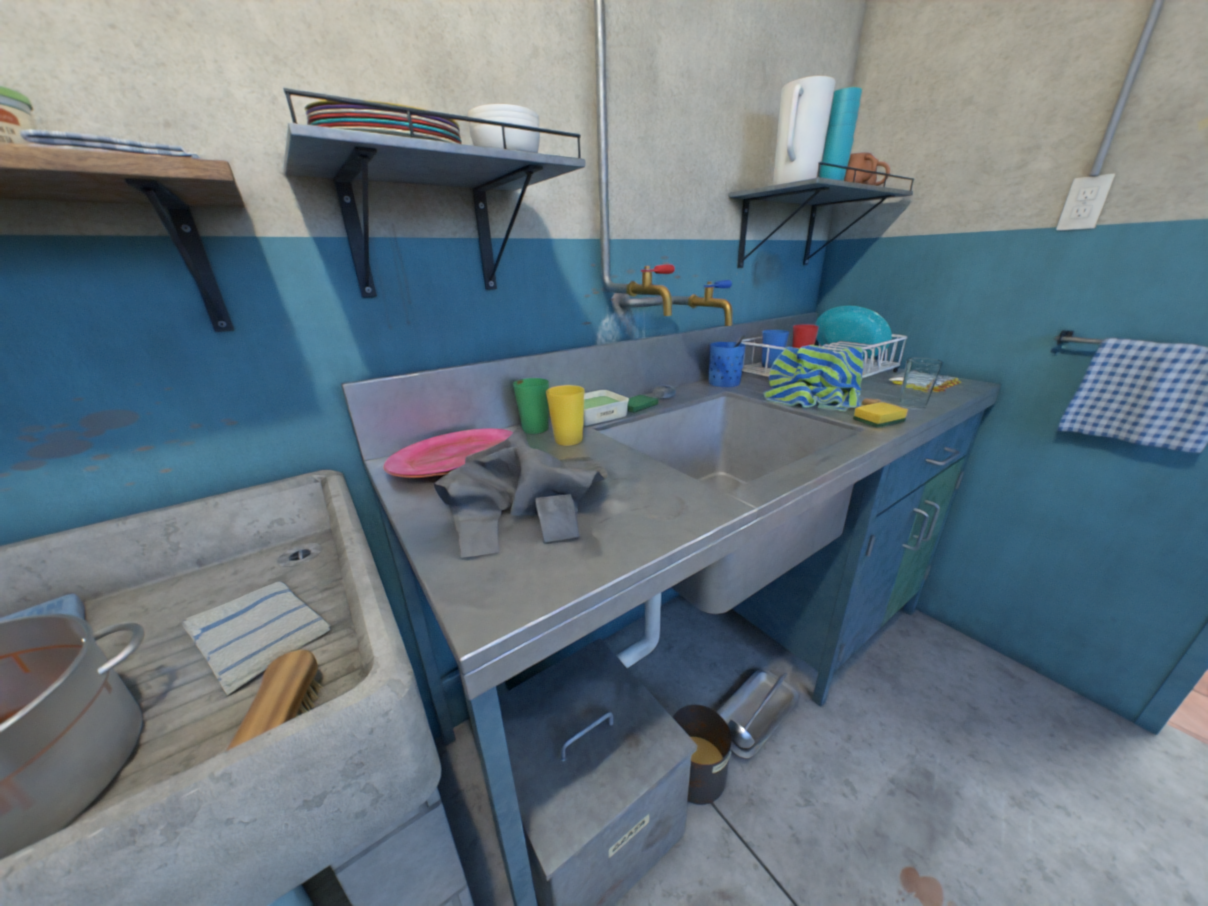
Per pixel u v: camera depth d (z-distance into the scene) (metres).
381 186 0.767
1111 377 1.060
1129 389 1.040
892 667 1.424
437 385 0.911
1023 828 1.018
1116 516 1.159
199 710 0.504
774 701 1.324
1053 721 1.247
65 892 0.294
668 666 1.450
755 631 1.576
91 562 0.674
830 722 1.261
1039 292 1.169
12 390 0.601
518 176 0.725
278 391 0.775
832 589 1.168
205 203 0.623
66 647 0.486
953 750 1.181
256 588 0.704
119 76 0.569
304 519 0.829
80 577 0.672
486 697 0.486
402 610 1.057
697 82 1.065
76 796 0.403
